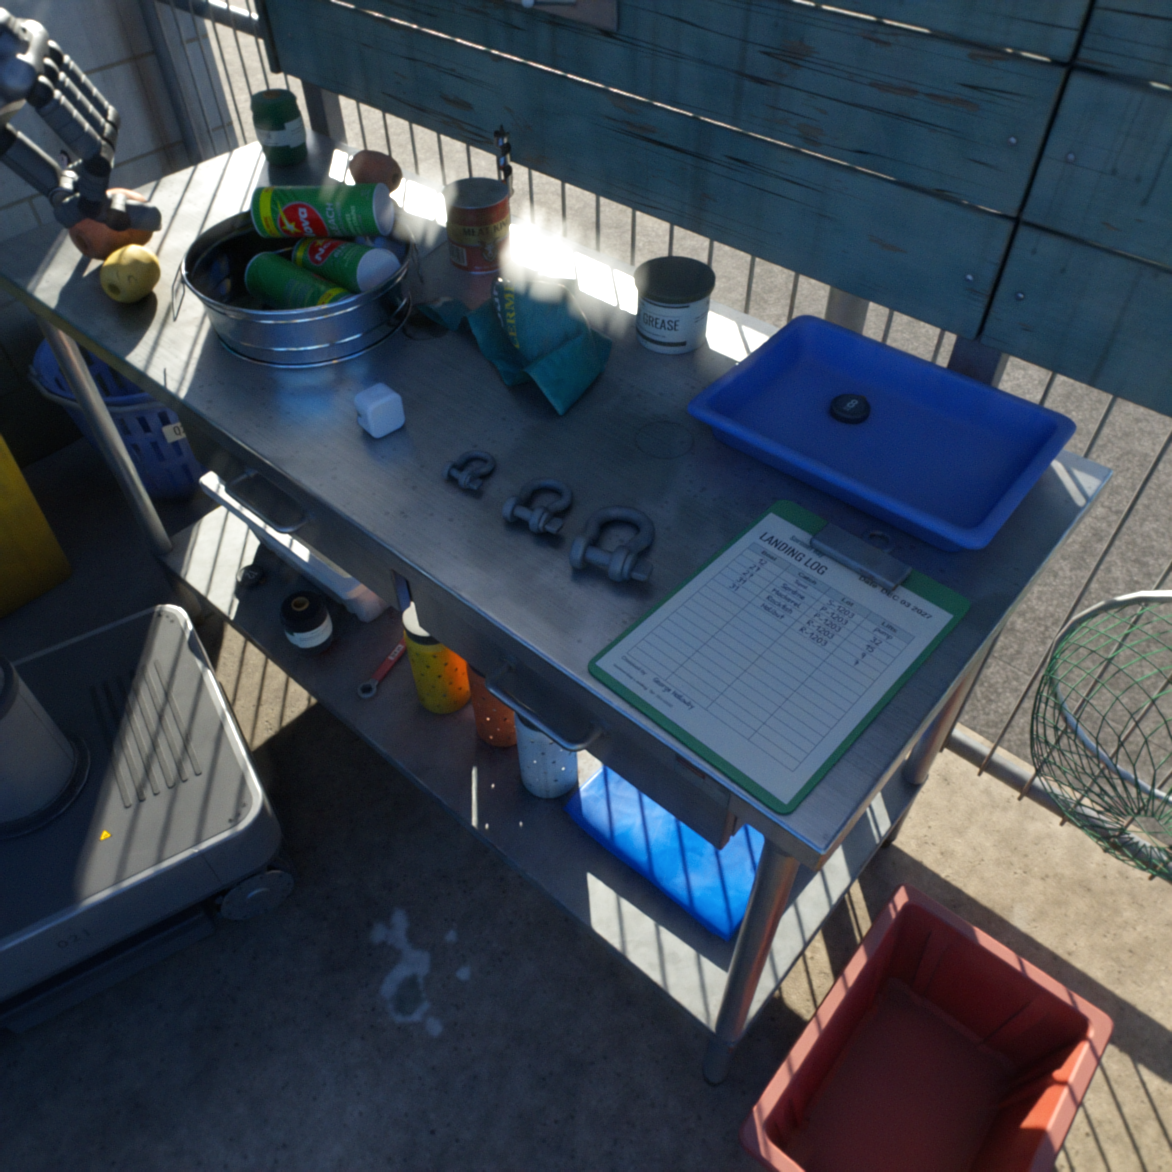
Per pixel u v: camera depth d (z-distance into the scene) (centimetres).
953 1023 148.9
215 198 154.1
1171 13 81.3
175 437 217.1
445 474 105.1
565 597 94.3
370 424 109.4
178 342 125.9
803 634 90.0
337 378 119.9
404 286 125.0
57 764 144.2
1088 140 90.9
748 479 106.0
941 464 106.7
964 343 113.7
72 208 105.2
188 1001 153.5
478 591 95.0
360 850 171.1
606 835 144.3
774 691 85.6
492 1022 150.8
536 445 110.4
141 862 139.6
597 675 87.2
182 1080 145.6
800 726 83.0
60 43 204.3
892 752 81.7
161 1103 143.4
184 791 147.6
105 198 109.2
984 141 97.4
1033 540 98.9
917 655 88.2
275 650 173.0
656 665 87.7
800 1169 119.5
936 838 171.4
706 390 109.0
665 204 129.7
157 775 149.6
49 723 143.5
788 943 135.5
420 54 145.0
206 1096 144.0
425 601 108.2
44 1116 142.4
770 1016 150.9
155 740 153.9
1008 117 94.6
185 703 158.9
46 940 135.0
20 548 204.0
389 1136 140.1
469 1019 151.1
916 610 91.9
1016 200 98.6
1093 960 156.3
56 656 166.1
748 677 86.7
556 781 147.8
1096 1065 127.2
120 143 223.6
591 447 110.1
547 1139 139.6
